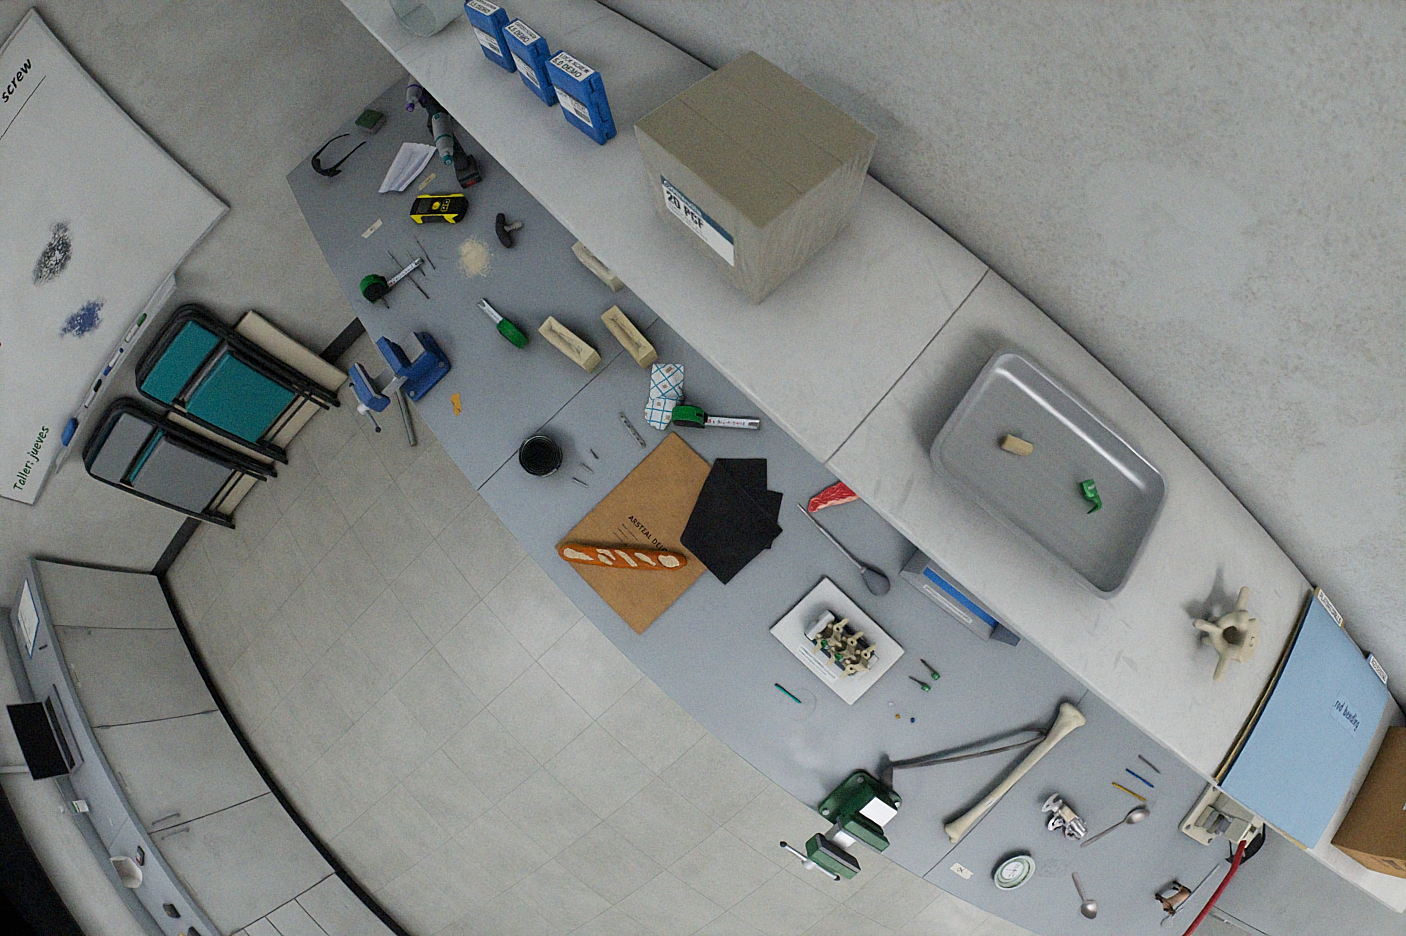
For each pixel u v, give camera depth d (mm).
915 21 344
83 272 789
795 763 827
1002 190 405
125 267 933
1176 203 288
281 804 1169
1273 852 576
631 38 576
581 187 492
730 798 1474
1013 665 899
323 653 1544
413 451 1901
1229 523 383
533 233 1230
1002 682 886
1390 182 155
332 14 1131
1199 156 254
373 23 609
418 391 1061
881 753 835
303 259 1597
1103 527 383
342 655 1555
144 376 1134
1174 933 538
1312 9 143
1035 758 787
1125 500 391
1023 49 299
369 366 2023
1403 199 152
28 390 673
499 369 1102
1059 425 416
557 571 953
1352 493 272
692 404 1090
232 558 1634
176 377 1228
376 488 1833
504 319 1071
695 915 1253
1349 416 249
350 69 1309
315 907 794
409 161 1309
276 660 1493
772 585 962
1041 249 417
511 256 1205
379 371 2017
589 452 1045
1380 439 230
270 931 525
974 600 846
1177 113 248
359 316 1136
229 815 854
